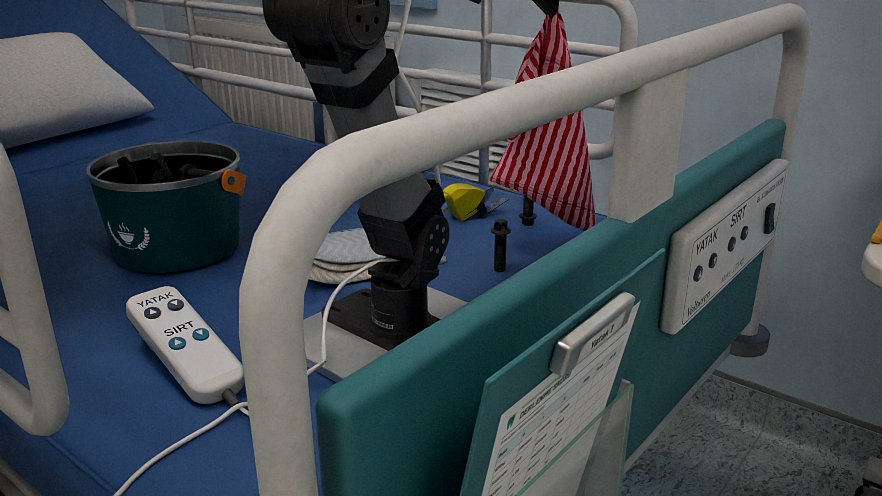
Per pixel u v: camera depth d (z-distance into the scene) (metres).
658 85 0.646
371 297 0.825
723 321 0.985
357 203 1.258
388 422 0.461
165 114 1.695
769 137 0.938
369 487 0.463
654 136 0.666
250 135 1.637
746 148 0.882
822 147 1.374
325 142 1.649
